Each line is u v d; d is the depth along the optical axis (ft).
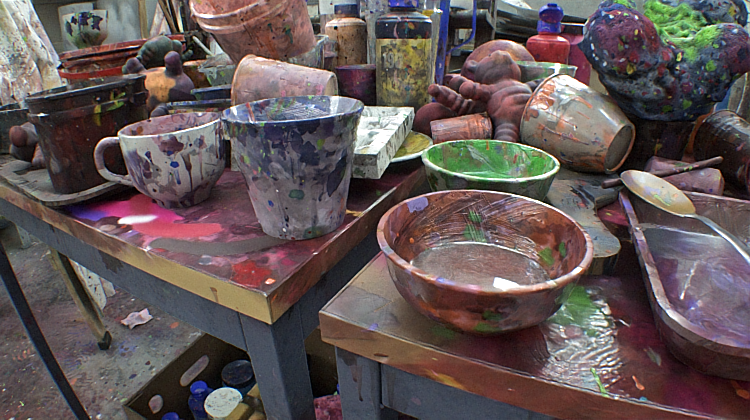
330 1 2.424
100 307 3.666
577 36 2.074
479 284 0.634
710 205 0.813
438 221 0.753
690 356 0.454
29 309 2.120
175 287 0.845
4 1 2.747
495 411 0.575
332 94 1.246
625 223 0.915
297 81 1.122
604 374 0.496
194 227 0.918
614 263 0.727
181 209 1.021
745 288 0.621
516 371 0.518
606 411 0.467
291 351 0.800
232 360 3.171
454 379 0.565
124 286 0.981
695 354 0.444
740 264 0.697
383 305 0.659
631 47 0.927
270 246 0.837
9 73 2.641
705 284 0.647
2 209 1.403
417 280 0.516
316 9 7.203
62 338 3.732
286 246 0.842
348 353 0.670
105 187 1.020
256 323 0.747
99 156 0.959
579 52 2.083
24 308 2.087
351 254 0.991
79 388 3.136
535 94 1.134
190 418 2.726
